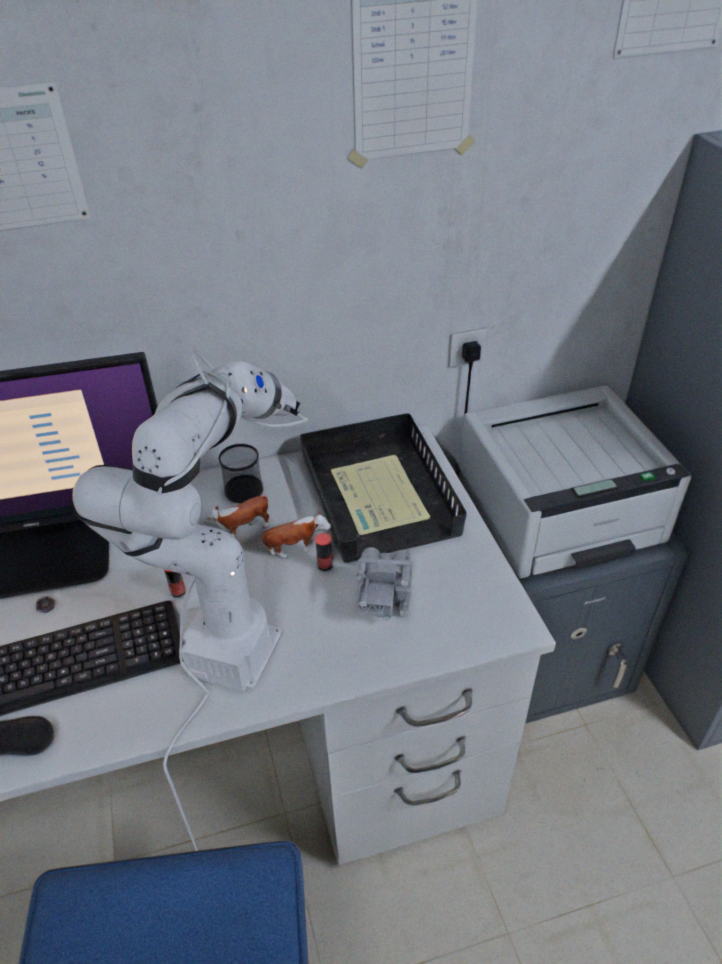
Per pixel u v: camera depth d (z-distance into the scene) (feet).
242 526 5.264
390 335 5.428
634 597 5.952
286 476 5.625
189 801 6.361
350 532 5.184
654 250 5.599
